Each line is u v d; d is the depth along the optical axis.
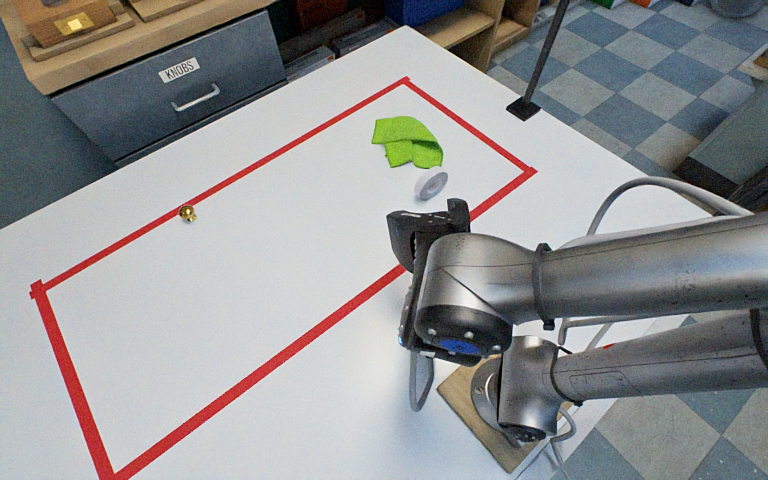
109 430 0.538
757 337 0.196
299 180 0.770
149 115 0.849
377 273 0.654
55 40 0.701
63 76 0.702
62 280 0.668
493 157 0.784
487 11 1.457
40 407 0.558
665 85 1.946
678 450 1.106
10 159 1.197
